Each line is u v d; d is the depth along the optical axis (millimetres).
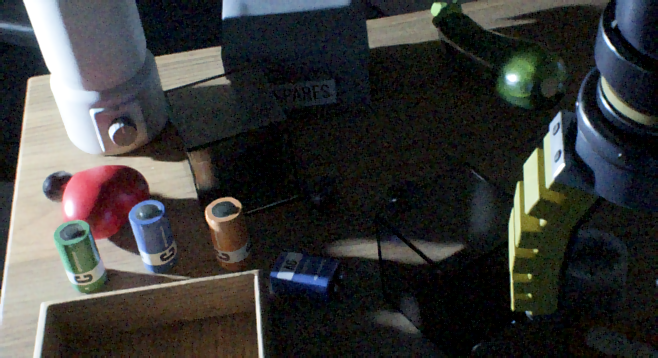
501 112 887
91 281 786
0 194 2078
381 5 2401
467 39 896
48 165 907
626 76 309
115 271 805
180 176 876
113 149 894
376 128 891
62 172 861
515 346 709
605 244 709
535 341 710
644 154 322
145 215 771
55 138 933
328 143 884
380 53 968
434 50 961
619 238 768
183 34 1551
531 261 380
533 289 392
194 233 825
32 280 808
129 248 821
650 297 726
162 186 870
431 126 884
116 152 902
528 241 373
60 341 743
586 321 709
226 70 877
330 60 874
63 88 879
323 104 904
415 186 802
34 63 1528
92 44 836
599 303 697
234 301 743
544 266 382
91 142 897
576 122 353
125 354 735
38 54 1545
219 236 768
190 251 811
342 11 898
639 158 322
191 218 838
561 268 385
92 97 868
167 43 1541
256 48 872
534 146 851
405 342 722
